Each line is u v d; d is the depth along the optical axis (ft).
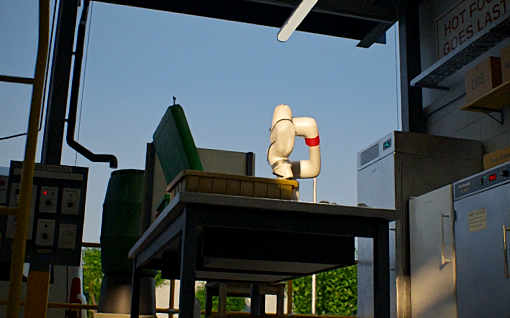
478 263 13.682
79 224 17.762
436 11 21.981
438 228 15.410
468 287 13.939
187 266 7.319
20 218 4.575
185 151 10.918
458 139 17.936
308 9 18.306
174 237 8.515
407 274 16.624
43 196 17.491
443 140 17.803
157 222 8.994
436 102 20.939
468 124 19.064
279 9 25.542
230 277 11.696
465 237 14.241
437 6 21.944
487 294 13.269
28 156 4.689
